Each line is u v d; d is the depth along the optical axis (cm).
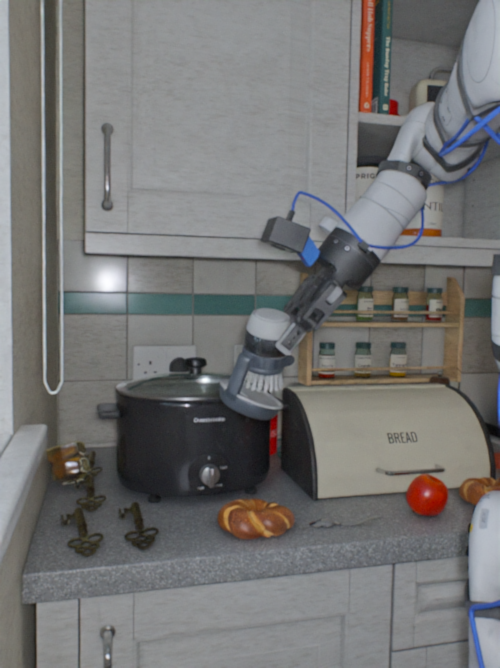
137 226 99.6
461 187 148.3
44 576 72.8
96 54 95.9
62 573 73.3
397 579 86.9
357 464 102.1
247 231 104.4
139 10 97.7
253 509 89.6
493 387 156.4
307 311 68.5
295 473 108.3
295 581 82.8
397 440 105.5
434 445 106.8
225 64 101.4
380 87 112.3
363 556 83.8
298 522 90.1
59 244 126.3
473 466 107.5
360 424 105.8
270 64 103.4
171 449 95.8
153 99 98.9
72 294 127.7
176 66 99.3
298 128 106.0
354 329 145.1
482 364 155.1
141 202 99.4
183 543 81.9
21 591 73.1
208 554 78.7
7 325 64.9
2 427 65.5
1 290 64.5
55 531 85.2
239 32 101.6
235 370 72.9
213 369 136.9
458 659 90.7
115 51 96.6
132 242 99.9
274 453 127.6
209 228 102.7
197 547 80.8
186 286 133.8
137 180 99.7
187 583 77.5
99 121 96.8
